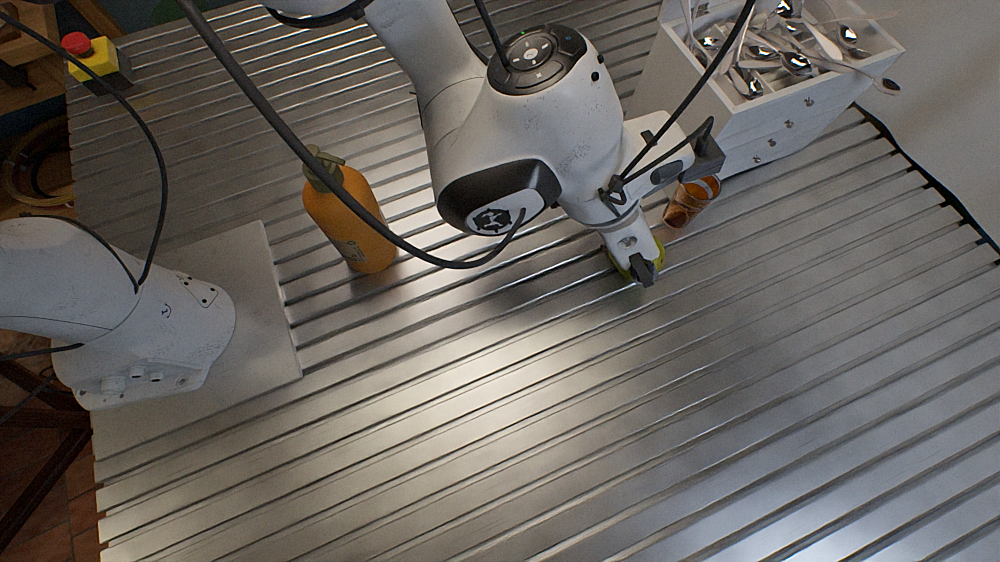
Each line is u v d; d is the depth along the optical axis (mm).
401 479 522
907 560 471
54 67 1073
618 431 526
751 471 507
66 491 1356
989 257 602
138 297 439
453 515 496
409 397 546
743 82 501
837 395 537
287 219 660
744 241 631
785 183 653
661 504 496
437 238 629
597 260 611
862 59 522
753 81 516
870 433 520
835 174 658
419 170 684
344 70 756
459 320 583
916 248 609
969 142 595
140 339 462
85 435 1383
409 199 655
